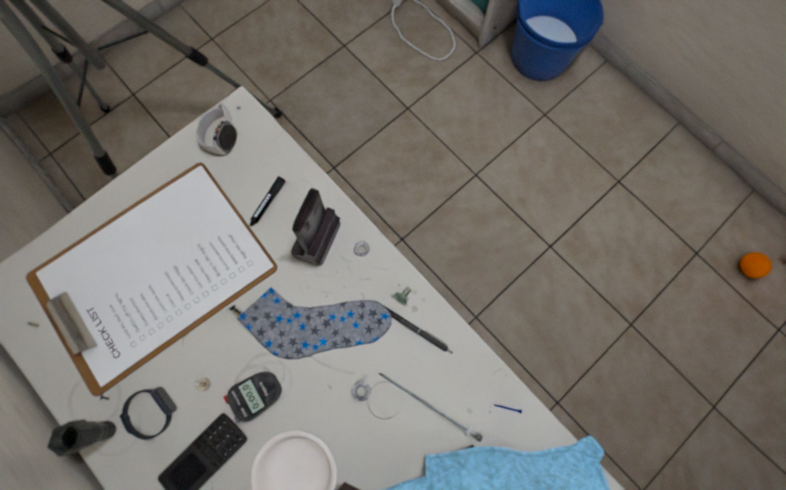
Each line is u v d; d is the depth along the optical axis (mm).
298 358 721
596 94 1720
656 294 1523
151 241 765
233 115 836
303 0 1797
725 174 1647
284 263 766
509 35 1779
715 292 1530
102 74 1688
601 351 1469
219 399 707
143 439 675
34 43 909
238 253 764
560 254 1551
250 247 767
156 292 743
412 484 643
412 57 1741
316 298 752
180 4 1780
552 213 1590
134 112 1650
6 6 858
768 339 1493
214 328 735
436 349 735
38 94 1643
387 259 772
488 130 1668
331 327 734
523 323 1486
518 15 1547
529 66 1661
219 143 782
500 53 1756
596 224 1583
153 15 1734
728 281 1542
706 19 1376
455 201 1592
